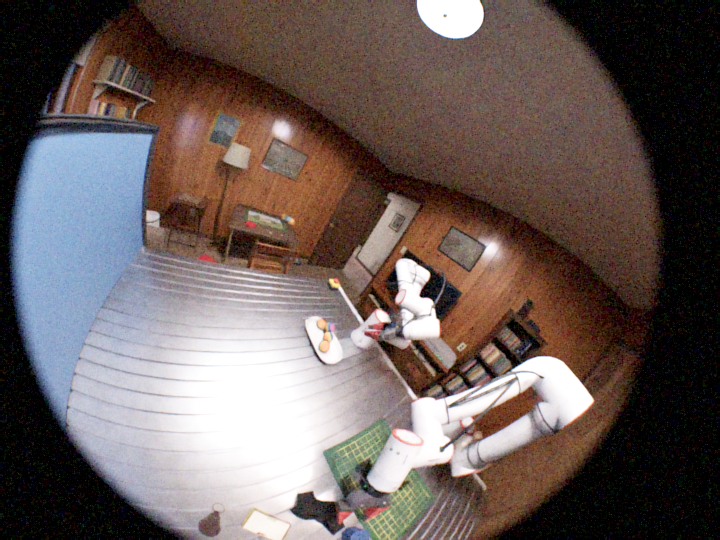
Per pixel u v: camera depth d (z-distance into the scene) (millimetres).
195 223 1790
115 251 248
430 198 2131
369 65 645
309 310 826
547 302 735
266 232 1643
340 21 328
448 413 219
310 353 589
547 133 255
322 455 241
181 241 1576
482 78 316
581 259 451
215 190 1726
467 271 1563
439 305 1549
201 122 1161
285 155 1918
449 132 908
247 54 703
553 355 501
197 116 1089
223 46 536
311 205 2561
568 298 536
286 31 440
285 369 473
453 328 1528
